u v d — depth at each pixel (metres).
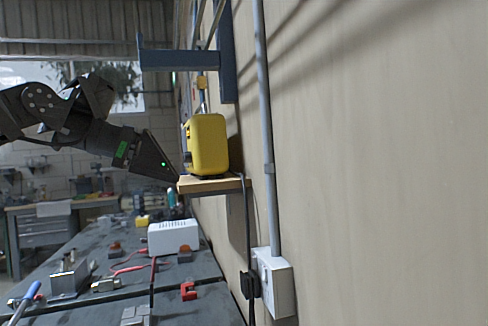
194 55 0.701
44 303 0.995
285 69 0.435
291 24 0.404
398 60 0.228
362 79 0.270
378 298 0.274
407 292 0.238
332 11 0.307
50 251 4.251
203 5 0.499
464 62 0.178
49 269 1.322
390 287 0.257
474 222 0.181
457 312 0.197
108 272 1.231
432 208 0.209
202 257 1.326
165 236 1.368
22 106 0.434
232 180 0.657
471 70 0.175
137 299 0.972
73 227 4.020
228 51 0.716
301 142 0.404
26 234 3.720
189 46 1.721
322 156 0.352
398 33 0.225
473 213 0.181
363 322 0.300
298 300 0.460
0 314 0.942
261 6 0.502
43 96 0.450
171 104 4.702
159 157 0.510
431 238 0.212
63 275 1.019
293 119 0.423
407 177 0.229
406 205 0.232
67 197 4.267
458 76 0.183
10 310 0.964
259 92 0.512
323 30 0.327
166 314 0.865
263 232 0.611
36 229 3.769
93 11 4.402
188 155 0.707
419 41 0.208
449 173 0.194
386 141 0.247
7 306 0.994
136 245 1.592
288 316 0.509
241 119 0.711
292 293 0.472
